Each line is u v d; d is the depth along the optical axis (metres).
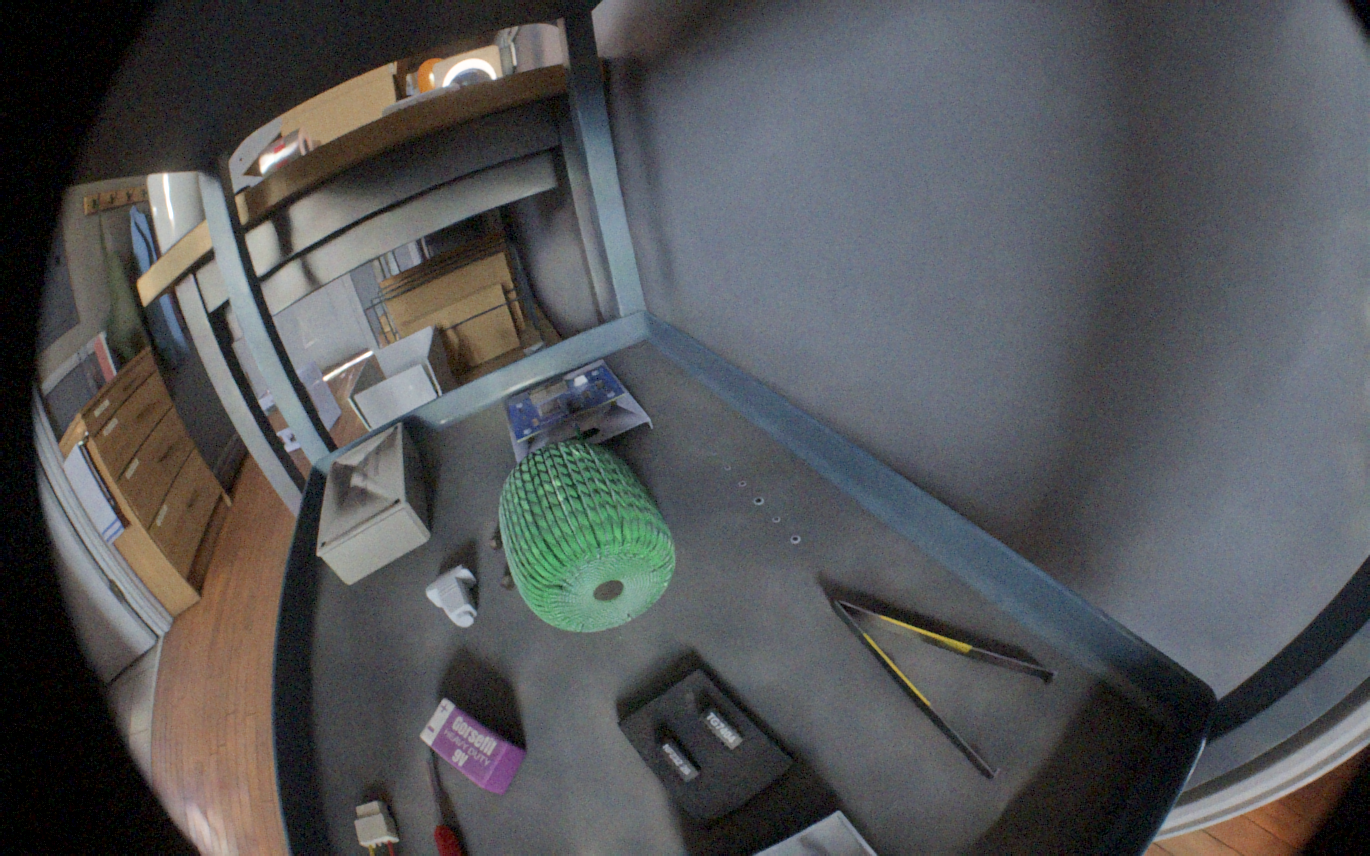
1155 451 0.132
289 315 1.626
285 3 0.057
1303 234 0.053
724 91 0.262
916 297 0.217
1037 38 0.104
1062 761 0.108
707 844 0.108
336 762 0.105
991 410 0.204
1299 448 0.071
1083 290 0.141
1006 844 0.087
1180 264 0.101
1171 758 0.080
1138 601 0.151
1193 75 0.064
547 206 0.871
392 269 1.256
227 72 0.063
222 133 0.109
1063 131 0.118
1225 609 0.105
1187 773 0.062
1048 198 0.137
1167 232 0.101
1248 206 0.069
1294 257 0.059
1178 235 0.098
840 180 0.223
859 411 0.296
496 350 1.201
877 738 0.140
